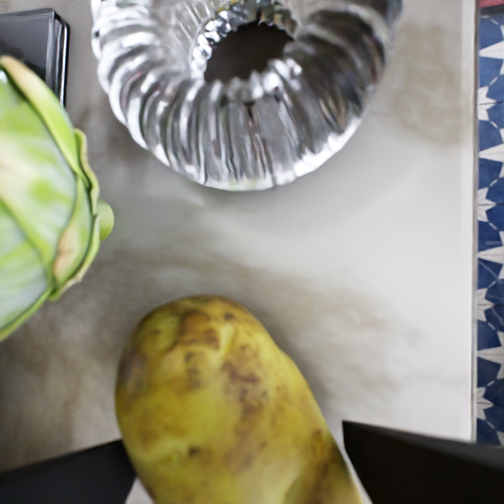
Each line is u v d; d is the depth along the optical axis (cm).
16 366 13.2
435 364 9.3
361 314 9.8
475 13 9.0
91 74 12.1
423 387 9.4
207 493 6.1
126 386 6.7
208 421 6.2
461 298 9.1
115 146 11.9
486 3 71.4
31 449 13.1
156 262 11.5
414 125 9.4
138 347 7.0
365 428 7.6
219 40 10.8
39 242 5.6
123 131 11.8
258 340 7.7
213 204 10.9
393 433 6.7
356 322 9.9
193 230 11.2
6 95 5.6
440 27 9.1
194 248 11.2
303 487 6.8
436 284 9.3
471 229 9.0
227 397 6.4
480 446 5.1
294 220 10.3
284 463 6.7
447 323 9.2
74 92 12.3
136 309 11.8
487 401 73.2
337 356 10.0
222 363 6.8
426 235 9.3
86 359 12.4
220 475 6.1
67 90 12.4
